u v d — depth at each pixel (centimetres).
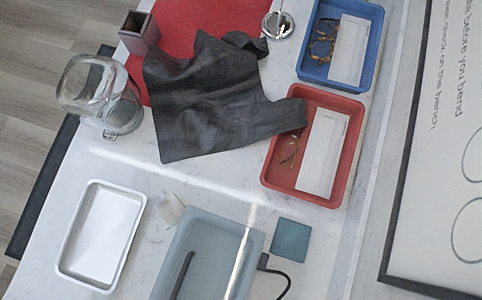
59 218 64.1
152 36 70.4
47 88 170.2
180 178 66.4
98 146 68.2
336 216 64.5
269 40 75.3
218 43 66.3
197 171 66.8
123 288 60.7
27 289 60.2
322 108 70.2
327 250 62.8
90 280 60.6
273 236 63.0
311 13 72.7
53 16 182.9
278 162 67.1
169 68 66.7
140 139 68.7
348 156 64.0
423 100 44.7
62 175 66.5
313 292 60.7
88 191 64.1
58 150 160.3
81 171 66.7
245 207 64.9
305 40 70.8
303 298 60.4
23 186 155.7
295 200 65.3
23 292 60.1
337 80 72.1
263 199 65.3
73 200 65.1
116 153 67.8
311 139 68.3
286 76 72.8
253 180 66.4
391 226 41.6
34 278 60.8
